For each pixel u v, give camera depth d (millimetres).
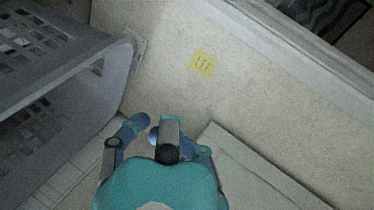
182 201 133
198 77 812
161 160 151
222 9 640
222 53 724
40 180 686
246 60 700
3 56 477
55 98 813
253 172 783
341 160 731
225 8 637
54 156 730
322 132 711
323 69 607
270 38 626
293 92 686
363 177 728
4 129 867
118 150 199
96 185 904
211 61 754
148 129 1096
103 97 839
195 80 824
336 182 782
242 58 703
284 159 830
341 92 612
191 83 839
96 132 821
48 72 475
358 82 613
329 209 797
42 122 760
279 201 757
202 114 894
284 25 651
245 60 702
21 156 693
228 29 659
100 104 846
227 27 658
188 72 820
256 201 729
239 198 715
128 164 145
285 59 632
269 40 628
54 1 709
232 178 746
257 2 653
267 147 836
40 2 671
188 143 216
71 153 755
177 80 861
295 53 617
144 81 941
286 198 773
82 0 803
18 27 584
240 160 787
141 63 897
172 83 880
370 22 1898
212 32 702
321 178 801
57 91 823
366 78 629
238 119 829
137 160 147
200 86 828
